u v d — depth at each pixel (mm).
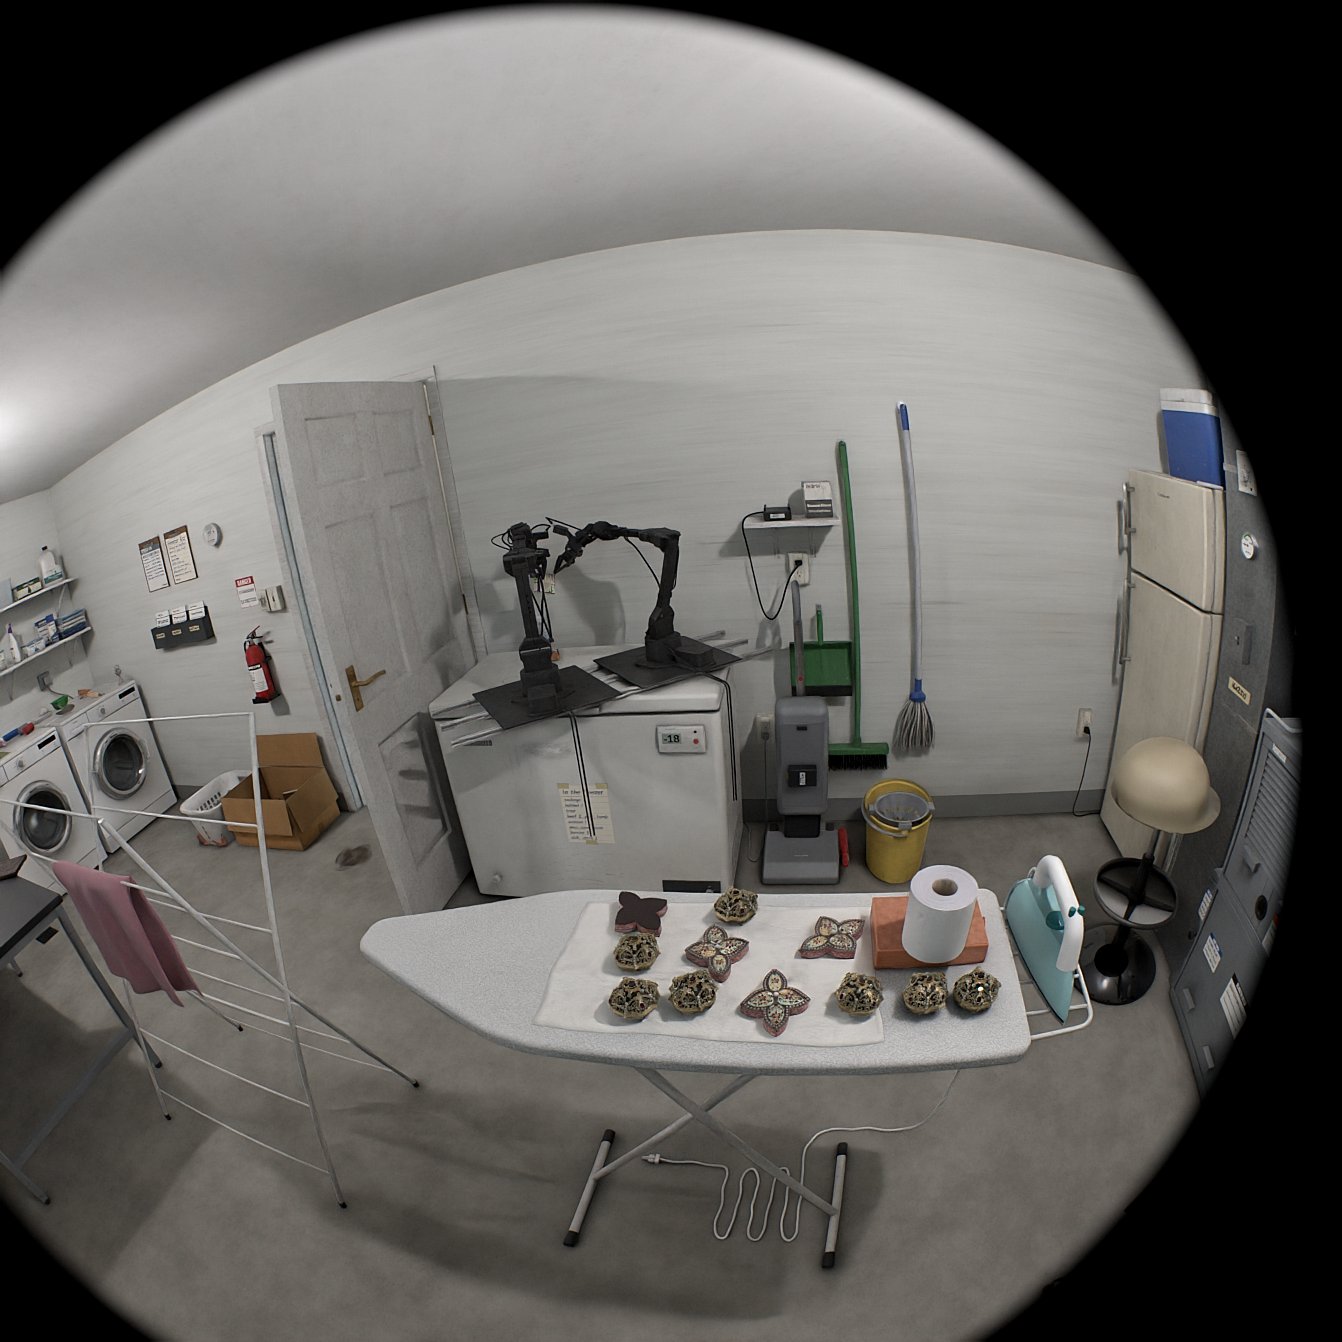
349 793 3553
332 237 1406
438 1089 1817
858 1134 1407
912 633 2356
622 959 981
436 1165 1548
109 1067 1869
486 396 2449
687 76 749
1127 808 1337
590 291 2143
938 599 2265
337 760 3475
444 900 2690
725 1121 1564
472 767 2432
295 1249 1255
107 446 3067
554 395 2377
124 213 768
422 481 2530
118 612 3614
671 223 1767
